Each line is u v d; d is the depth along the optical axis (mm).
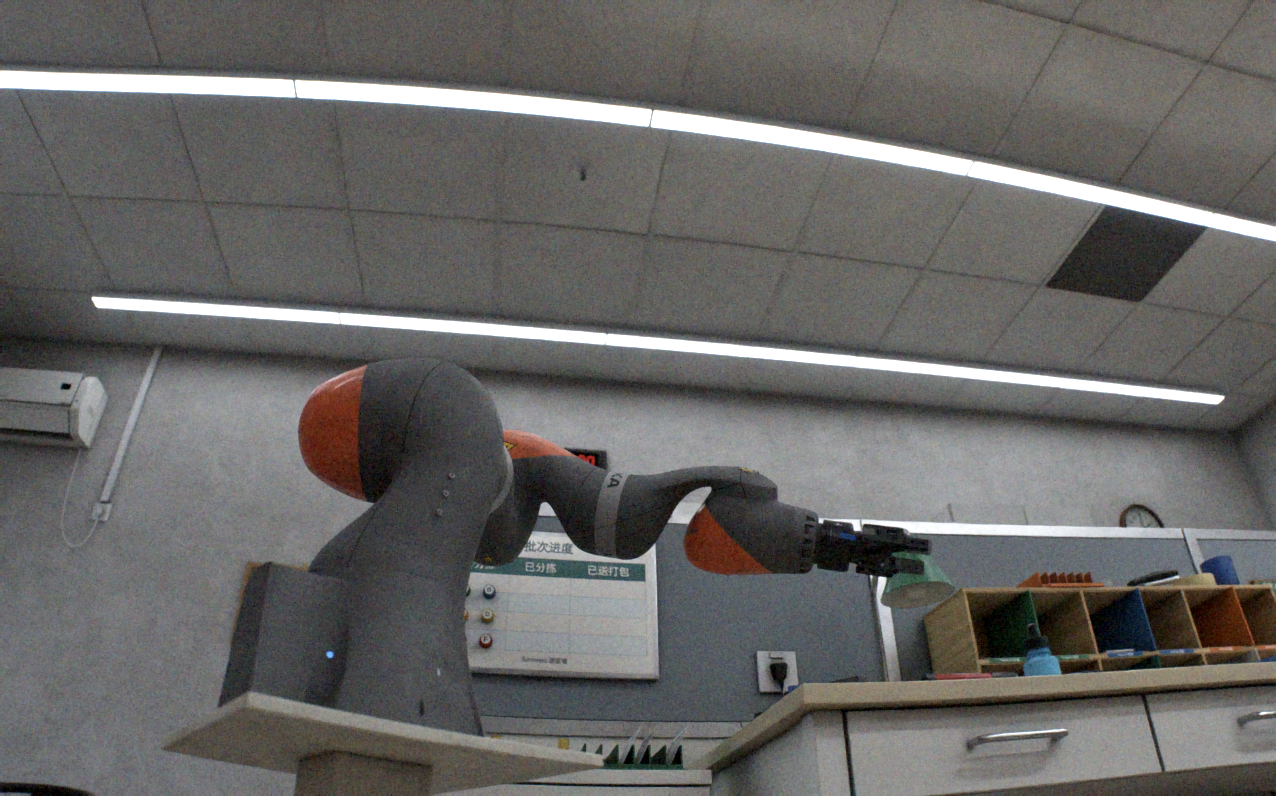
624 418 3813
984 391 4034
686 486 1209
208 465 3337
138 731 2684
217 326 3516
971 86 2506
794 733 972
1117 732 925
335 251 3144
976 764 882
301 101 2534
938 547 1774
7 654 2732
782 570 1175
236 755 715
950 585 1400
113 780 2571
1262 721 959
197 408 3482
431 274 3275
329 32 2323
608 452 3696
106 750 2622
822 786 851
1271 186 2797
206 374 3588
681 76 2507
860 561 1183
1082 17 2257
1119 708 944
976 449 4037
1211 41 2289
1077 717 931
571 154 2774
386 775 672
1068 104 2542
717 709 1500
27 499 3091
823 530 1161
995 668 1458
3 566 2915
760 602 1638
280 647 659
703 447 3790
